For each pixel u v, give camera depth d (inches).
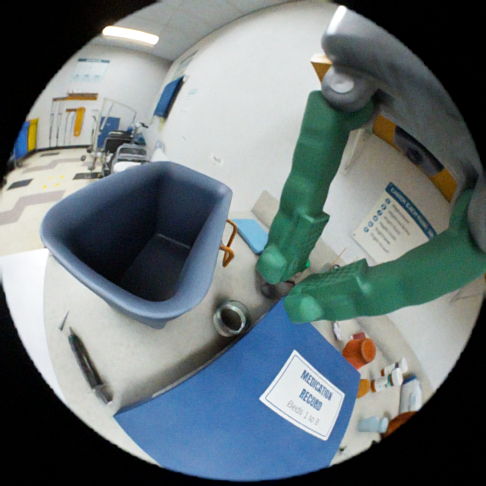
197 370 4.05
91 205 2.87
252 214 21.36
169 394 2.44
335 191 14.50
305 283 2.63
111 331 3.71
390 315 10.03
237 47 18.11
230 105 23.13
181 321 6.22
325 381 4.63
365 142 10.50
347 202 13.73
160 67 58.02
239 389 3.60
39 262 2.69
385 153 9.37
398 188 9.08
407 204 8.58
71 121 35.58
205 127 29.26
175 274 8.08
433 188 5.81
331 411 2.80
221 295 8.78
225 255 6.53
